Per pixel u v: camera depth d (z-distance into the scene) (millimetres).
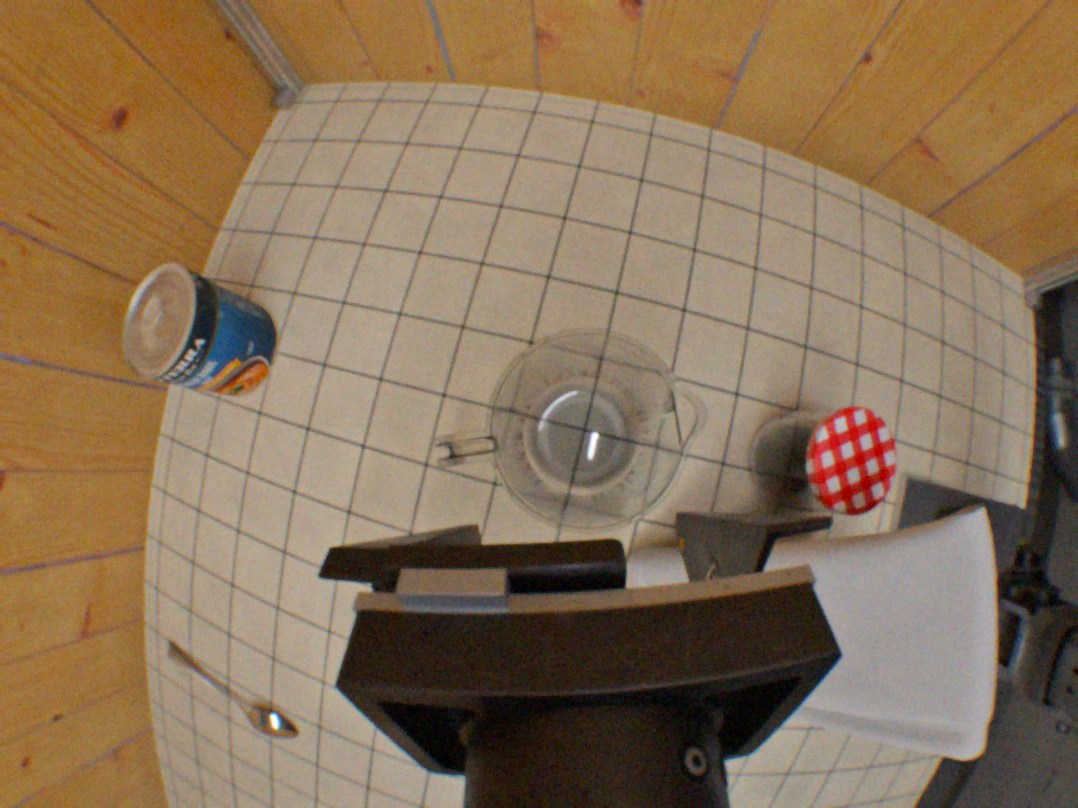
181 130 270
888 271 345
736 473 333
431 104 374
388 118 374
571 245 354
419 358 349
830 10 189
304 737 319
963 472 324
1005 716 971
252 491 343
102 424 275
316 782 314
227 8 237
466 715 81
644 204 356
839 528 325
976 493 321
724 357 342
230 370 302
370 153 371
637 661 73
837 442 235
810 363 339
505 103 371
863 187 354
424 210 362
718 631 77
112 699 265
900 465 328
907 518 315
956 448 326
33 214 157
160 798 296
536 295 351
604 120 366
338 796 312
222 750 317
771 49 247
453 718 109
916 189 320
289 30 295
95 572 268
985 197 274
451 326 351
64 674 207
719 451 335
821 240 349
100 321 253
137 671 312
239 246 367
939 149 258
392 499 339
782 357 340
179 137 271
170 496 345
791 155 358
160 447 350
